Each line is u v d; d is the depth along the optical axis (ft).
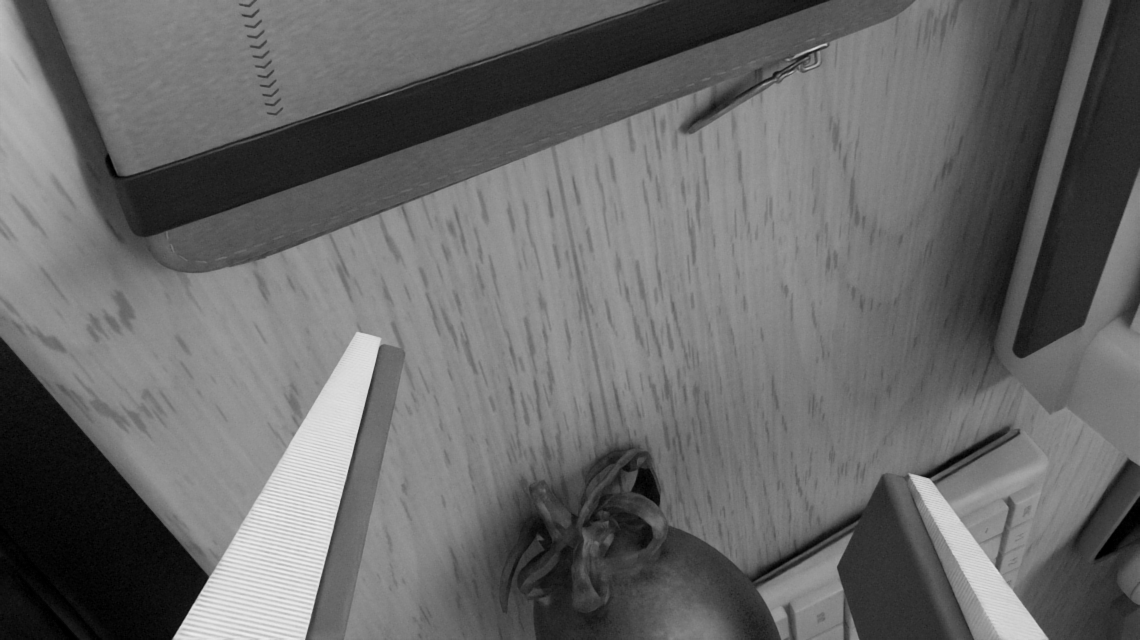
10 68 0.551
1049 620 2.181
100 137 0.597
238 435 0.800
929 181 0.977
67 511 2.252
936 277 1.095
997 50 0.895
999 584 0.293
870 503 0.336
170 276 0.678
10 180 0.591
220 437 0.793
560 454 1.006
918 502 0.324
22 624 2.091
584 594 0.967
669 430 1.063
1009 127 0.976
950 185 0.996
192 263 0.635
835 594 1.377
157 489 0.800
